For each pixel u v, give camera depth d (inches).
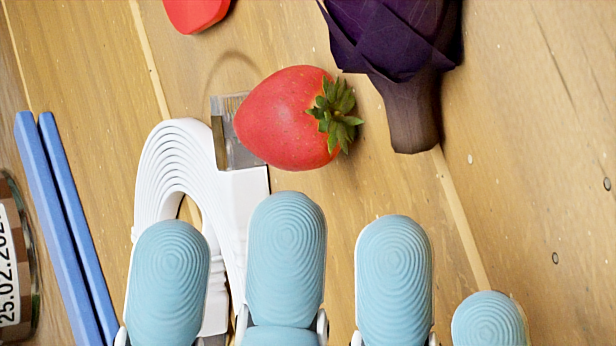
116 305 23.60
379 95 14.67
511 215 12.75
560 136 11.93
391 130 13.45
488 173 12.99
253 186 17.29
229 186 17.20
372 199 15.12
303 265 11.52
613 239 11.48
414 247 11.19
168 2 18.91
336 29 12.91
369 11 12.58
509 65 12.45
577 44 11.55
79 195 24.60
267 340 11.52
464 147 13.29
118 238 23.00
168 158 19.55
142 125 21.20
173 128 19.23
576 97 11.66
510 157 12.64
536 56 12.07
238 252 17.33
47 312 27.73
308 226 11.50
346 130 15.00
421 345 11.33
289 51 16.42
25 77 26.65
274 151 14.83
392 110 13.31
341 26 12.90
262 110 14.82
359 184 15.34
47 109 25.63
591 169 11.61
